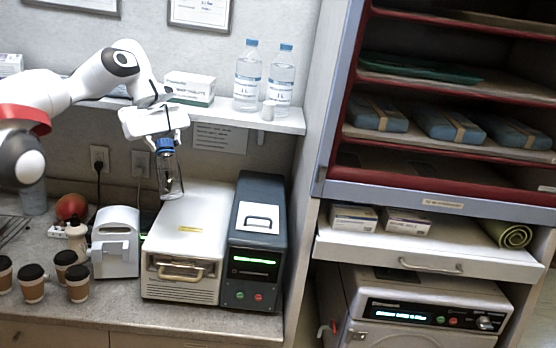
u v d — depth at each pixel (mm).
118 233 1224
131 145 1596
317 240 1071
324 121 995
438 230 1206
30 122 834
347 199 1066
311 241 1102
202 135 1572
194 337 1168
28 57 1449
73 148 1603
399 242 1115
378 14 869
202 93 1329
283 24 1397
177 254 1149
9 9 1379
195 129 1561
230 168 1639
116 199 1679
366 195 1061
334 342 1332
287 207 1605
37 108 835
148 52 1440
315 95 1208
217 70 1467
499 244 1159
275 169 1640
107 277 1285
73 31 1410
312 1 1364
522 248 1180
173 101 1348
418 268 1066
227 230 1280
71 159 1624
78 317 1146
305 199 1134
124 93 1302
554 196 1063
